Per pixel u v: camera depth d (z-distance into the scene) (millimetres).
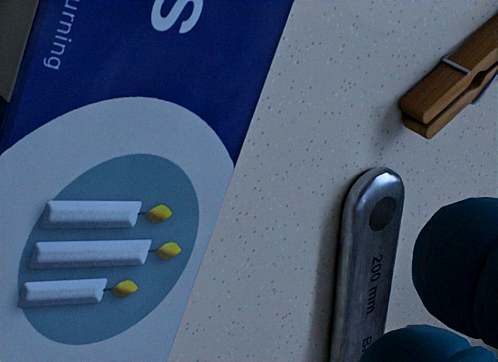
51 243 215
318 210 312
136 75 210
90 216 218
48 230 212
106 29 200
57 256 217
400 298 366
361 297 332
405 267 359
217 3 216
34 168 203
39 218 209
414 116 310
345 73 292
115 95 209
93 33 198
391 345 114
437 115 313
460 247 98
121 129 214
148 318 245
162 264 240
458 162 352
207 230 245
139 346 247
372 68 299
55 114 201
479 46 318
